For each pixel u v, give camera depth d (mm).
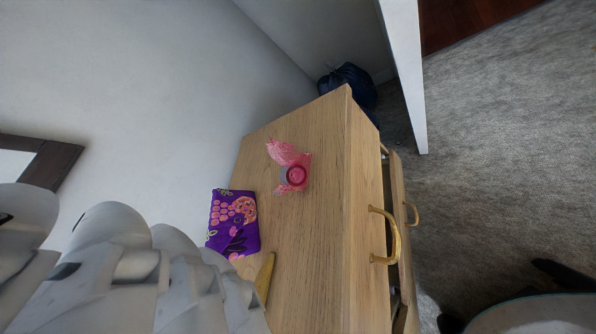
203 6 556
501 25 697
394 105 951
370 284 220
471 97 695
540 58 583
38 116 287
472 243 563
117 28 381
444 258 601
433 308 582
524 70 603
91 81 340
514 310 340
